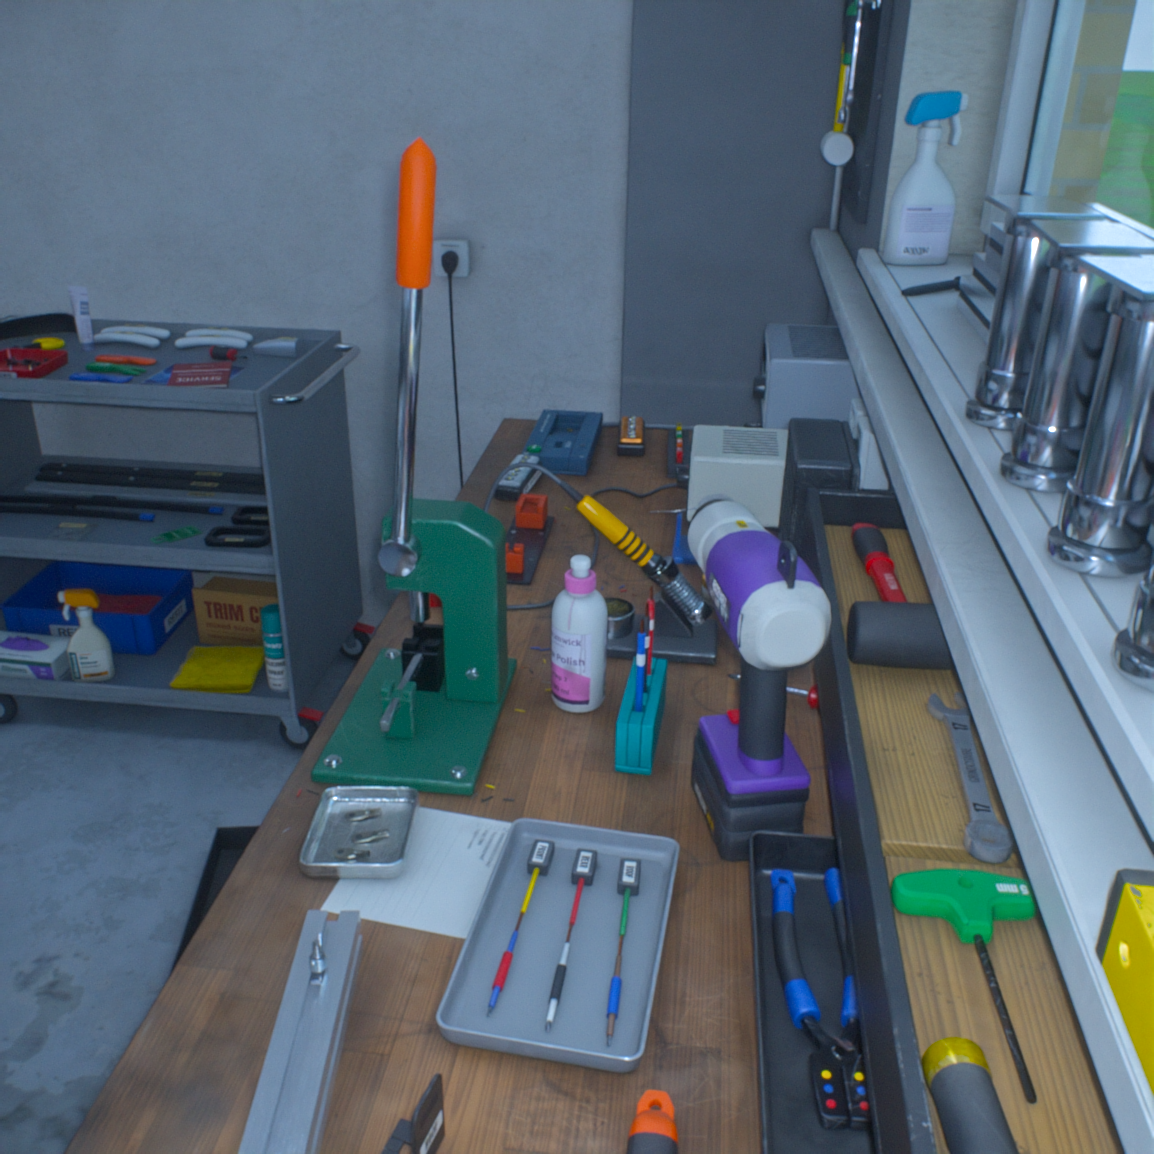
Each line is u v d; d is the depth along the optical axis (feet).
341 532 9.590
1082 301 2.659
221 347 8.564
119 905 7.476
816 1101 2.474
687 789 3.556
